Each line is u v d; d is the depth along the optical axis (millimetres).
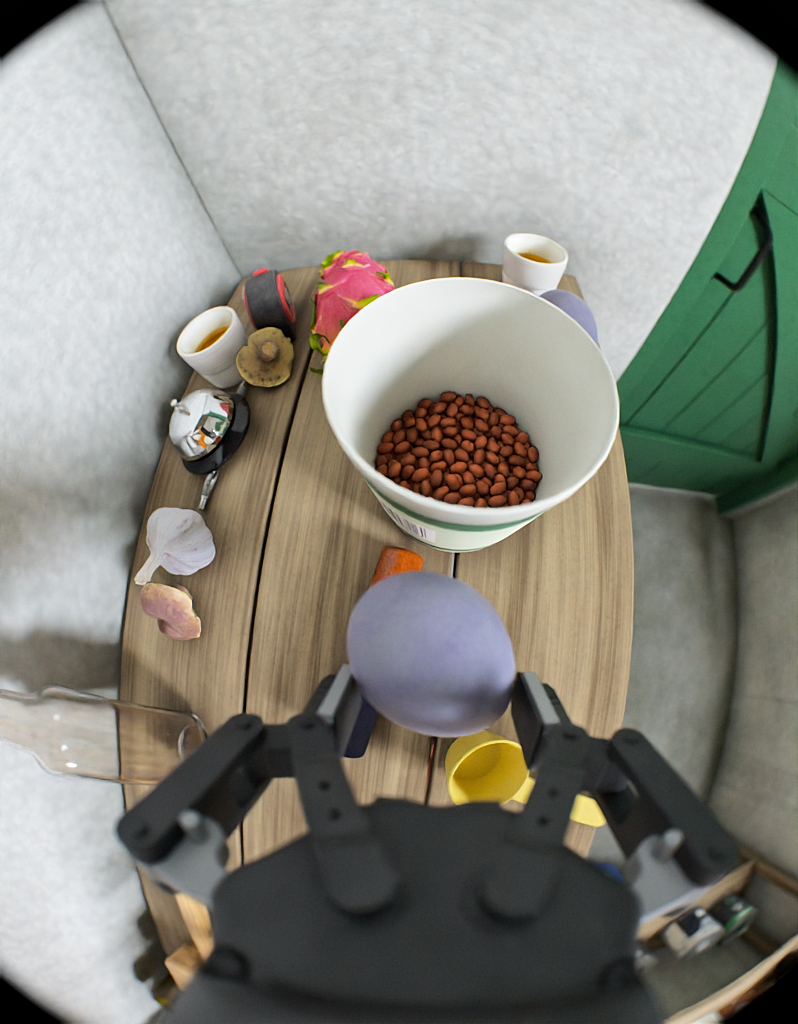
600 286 322
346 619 233
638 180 167
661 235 217
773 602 677
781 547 671
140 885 165
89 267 157
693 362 455
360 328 156
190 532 221
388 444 232
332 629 232
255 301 258
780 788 344
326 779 62
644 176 159
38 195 73
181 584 253
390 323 168
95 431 216
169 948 121
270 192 251
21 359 127
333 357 145
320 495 261
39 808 104
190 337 266
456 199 256
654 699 841
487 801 61
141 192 167
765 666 645
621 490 236
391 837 51
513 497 208
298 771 64
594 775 71
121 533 260
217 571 252
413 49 92
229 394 281
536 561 229
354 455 126
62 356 164
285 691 222
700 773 704
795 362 295
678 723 795
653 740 797
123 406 244
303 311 323
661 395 578
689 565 947
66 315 155
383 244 327
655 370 517
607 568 221
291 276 348
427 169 224
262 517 261
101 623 231
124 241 179
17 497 146
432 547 233
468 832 52
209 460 260
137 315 231
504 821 53
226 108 137
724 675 805
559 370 166
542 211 247
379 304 153
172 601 207
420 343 192
